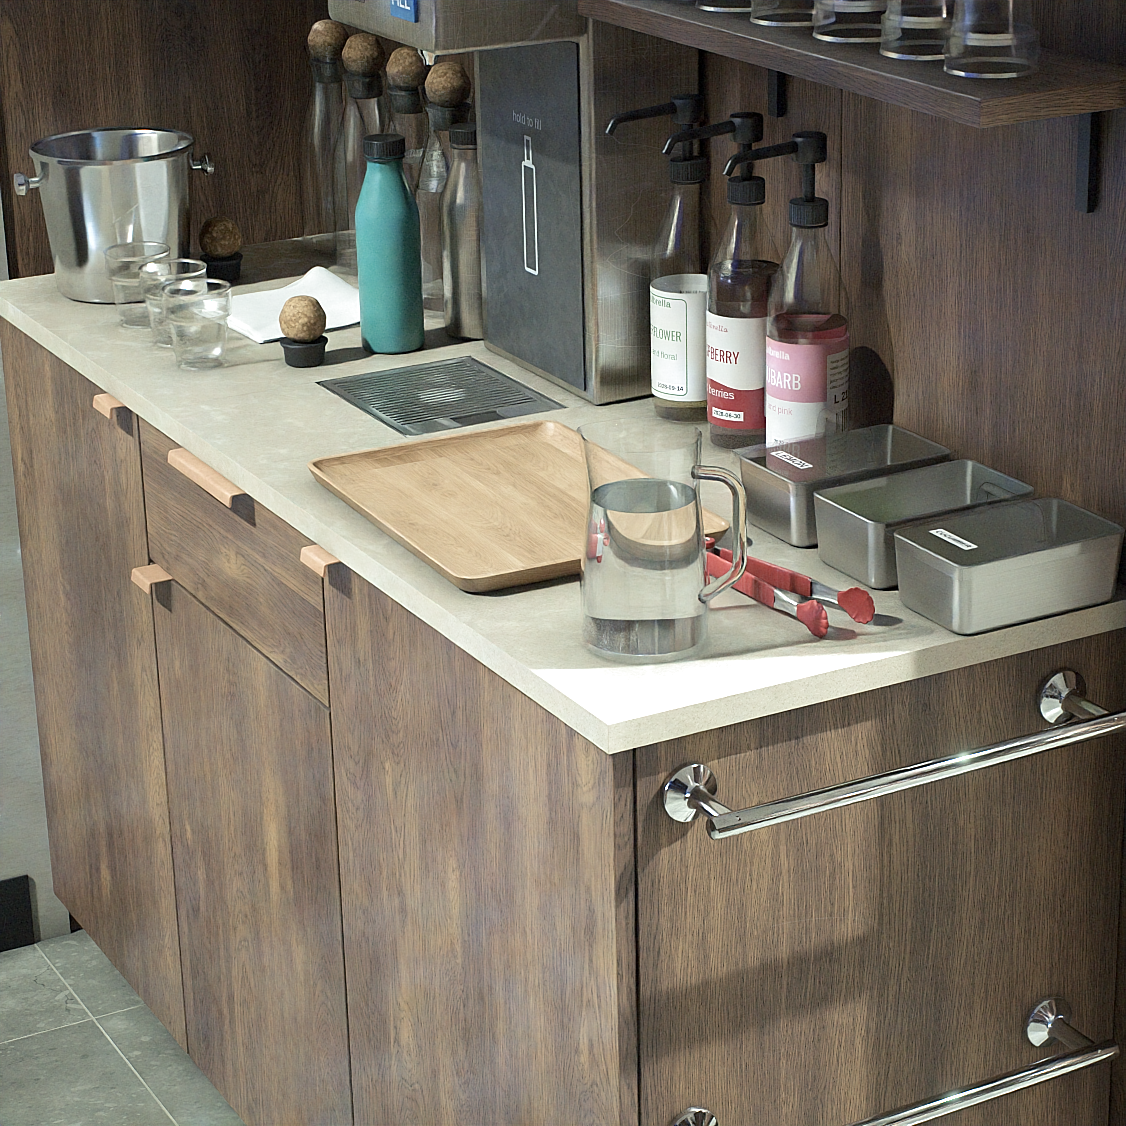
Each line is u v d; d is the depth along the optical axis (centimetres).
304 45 349.5
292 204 355.1
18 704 357.2
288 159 353.0
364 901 261.4
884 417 258.6
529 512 249.7
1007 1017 237.8
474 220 299.3
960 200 241.9
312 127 353.3
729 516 249.3
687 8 248.7
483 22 261.8
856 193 255.8
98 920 342.6
